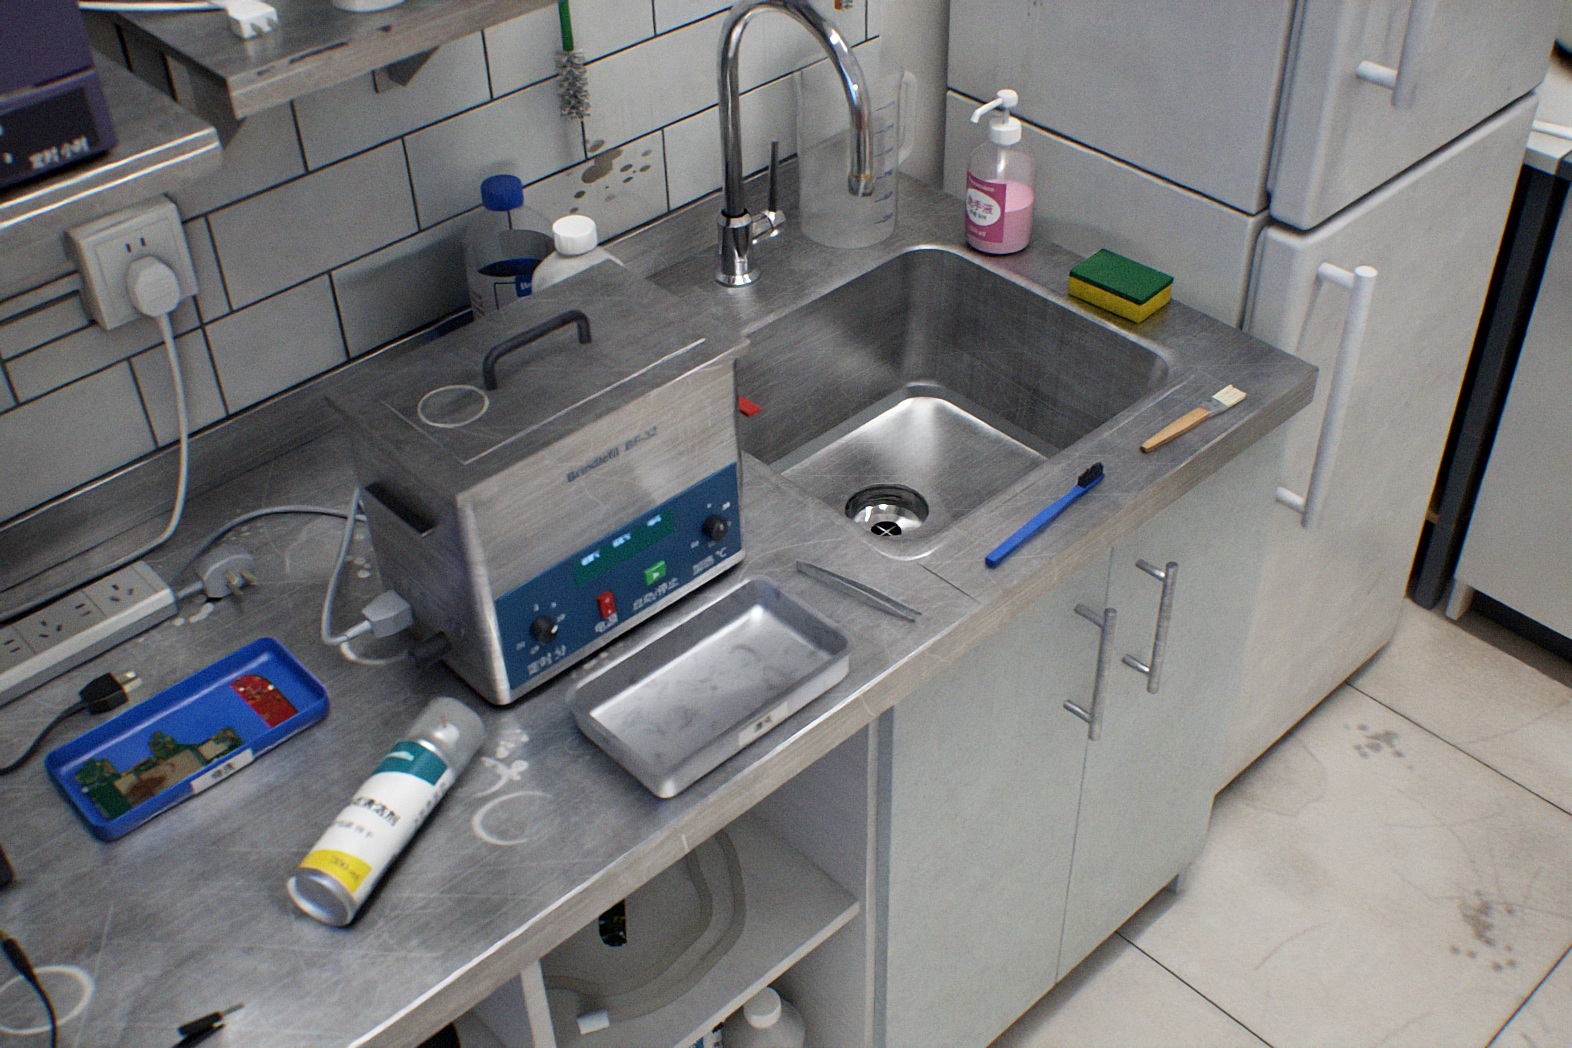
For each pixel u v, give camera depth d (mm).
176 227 1406
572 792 1282
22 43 986
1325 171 1687
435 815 1267
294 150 1481
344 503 1557
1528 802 2352
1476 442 2446
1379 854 2289
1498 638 2605
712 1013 1538
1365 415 2058
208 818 1269
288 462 1607
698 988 1559
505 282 1588
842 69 1552
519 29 1587
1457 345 2169
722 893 1642
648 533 1361
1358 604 2364
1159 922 2212
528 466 1229
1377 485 2199
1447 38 1741
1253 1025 2089
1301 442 1959
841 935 1697
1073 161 1913
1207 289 1853
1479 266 2096
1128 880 2041
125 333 1448
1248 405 1644
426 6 1230
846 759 1524
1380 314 1948
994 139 1803
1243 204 1764
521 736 1328
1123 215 1894
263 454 1600
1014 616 1480
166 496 1545
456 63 1556
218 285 1490
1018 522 1516
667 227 1834
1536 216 2215
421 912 1199
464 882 1218
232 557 1446
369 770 1303
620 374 1300
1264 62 1665
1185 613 1786
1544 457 2362
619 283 1405
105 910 1204
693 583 1437
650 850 1251
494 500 1226
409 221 1601
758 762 1303
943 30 2023
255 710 1351
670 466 1345
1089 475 1545
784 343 1809
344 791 1287
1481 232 2050
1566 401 2296
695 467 1368
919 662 1401
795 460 1891
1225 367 1695
